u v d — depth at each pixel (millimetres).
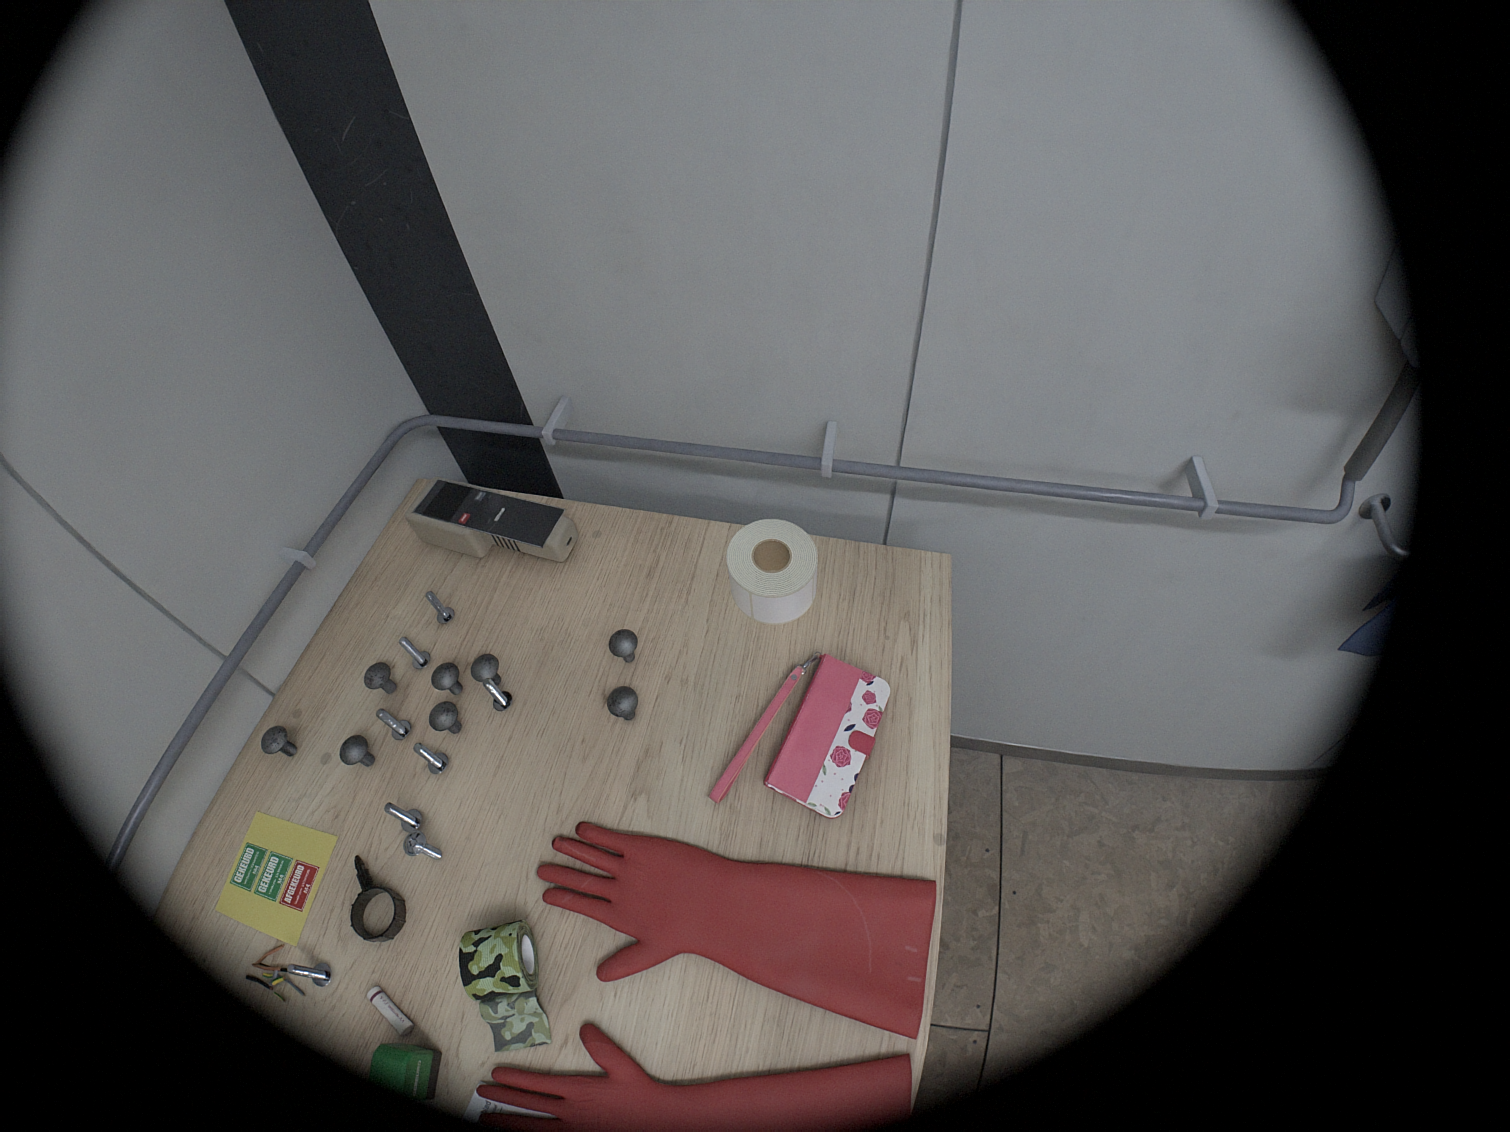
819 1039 435
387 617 772
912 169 523
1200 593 792
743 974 470
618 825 576
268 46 581
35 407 446
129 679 537
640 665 691
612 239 652
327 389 764
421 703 686
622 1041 449
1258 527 685
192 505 601
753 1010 457
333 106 615
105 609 514
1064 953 1021
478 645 731
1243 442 613
